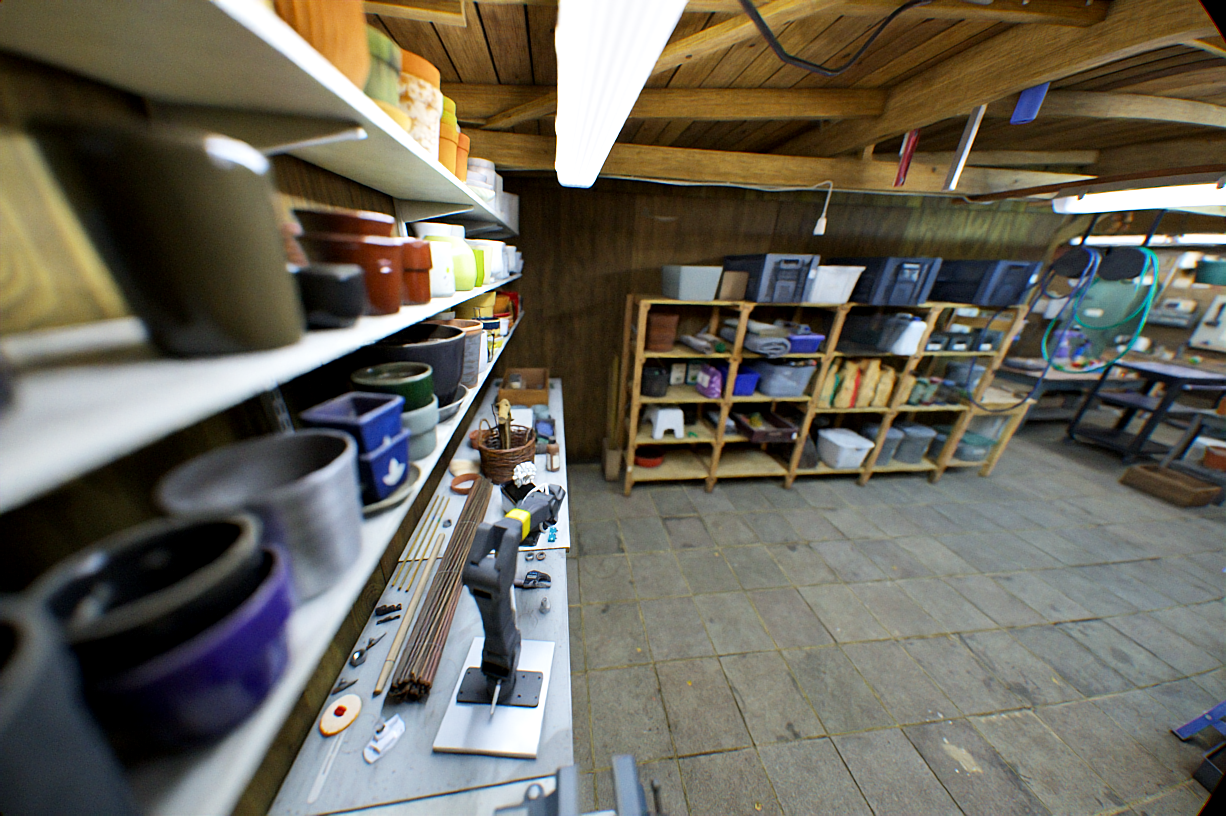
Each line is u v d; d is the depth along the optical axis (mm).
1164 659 1937
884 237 2986
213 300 286
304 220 464
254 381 295
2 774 146
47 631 183
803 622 2040
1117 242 5449
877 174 1809
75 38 329
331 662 855
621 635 1917
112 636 223
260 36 323
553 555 1237
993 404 3243
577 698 1644
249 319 305
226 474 412
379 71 559
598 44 474
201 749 288
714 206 2712
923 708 1681
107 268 264
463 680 851
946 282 2861
